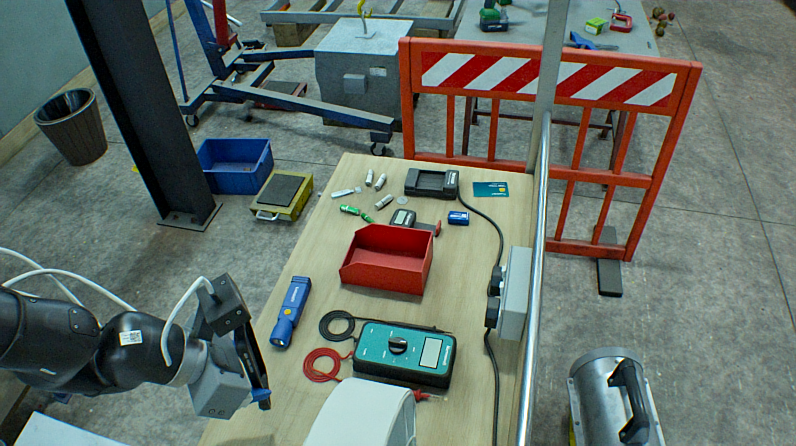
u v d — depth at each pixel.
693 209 2.415
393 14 3.548
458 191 1.202
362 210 1.187
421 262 1.061
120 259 2.327
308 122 3.084
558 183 2.590
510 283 0.850
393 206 1.192
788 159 2.681
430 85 1.747
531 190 1.214
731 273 2.115
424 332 0.896
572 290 2.101
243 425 0.821
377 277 0.993
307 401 0.851
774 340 1.855
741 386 1.730
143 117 2.116
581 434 1.426
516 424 0.673
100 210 2.591
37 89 3.161
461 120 3.030
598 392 1.444
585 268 2.182
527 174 1.257
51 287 2.210
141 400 1.799
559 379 1.814
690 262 2.174
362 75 2.716
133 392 1.823
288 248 2.340
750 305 1.986
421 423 0.816
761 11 4.318
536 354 0.702
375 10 4.324
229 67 3.301
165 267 2.281
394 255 1.078
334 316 0.968
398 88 2.772
